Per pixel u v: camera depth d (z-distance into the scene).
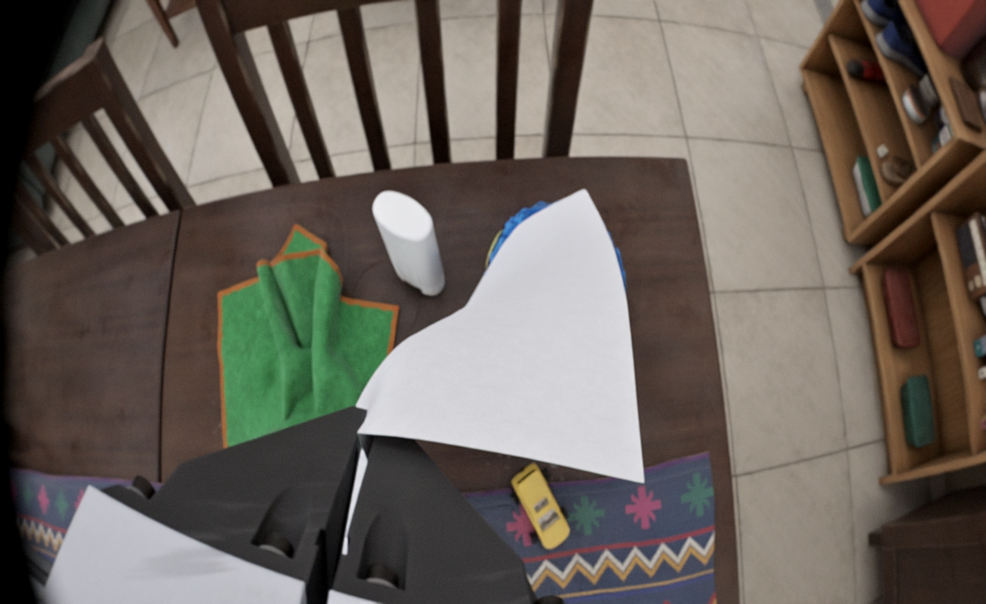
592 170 0.511
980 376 0.901
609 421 0.127
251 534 0.066
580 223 0.314
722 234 1.361
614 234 0.497
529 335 0.149
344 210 0.478
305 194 0.478
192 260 0.451
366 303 0.457
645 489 0.444
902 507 1.239
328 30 1.407
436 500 0.096
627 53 1.473
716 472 0.456
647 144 1.401
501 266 0.337
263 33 1.393
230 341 0.433
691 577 0.430
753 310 1.321
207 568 0.054
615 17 1.505
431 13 0.447
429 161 1.326
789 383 1.286
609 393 0.135
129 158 1.252
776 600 1.155
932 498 1.242
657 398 0.466
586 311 0.169
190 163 1.267
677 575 0.429
